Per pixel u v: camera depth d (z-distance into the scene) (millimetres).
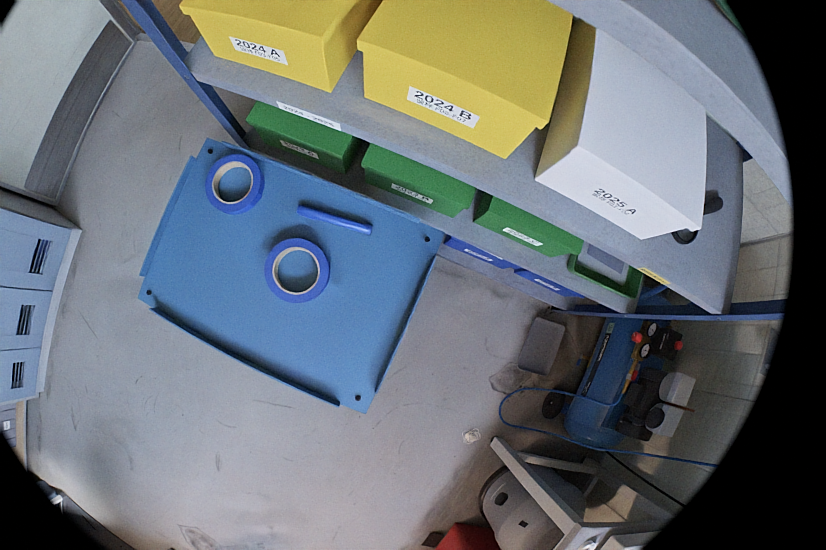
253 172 683
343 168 829
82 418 1192
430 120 499
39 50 897
